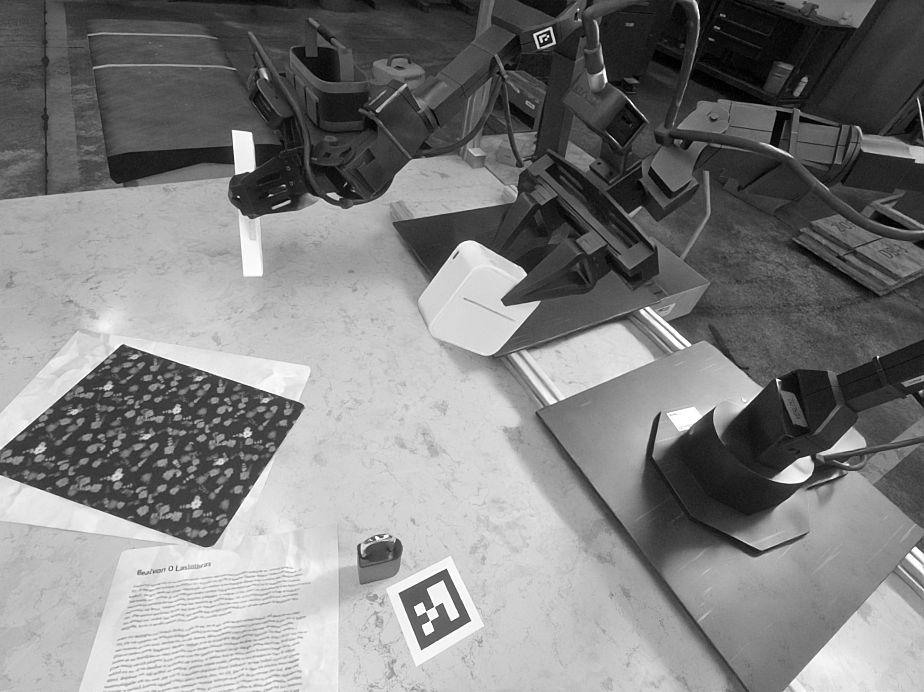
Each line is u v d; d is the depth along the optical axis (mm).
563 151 722
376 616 481
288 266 831
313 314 760
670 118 354
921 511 1823
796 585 539
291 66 1888
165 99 1503
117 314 695
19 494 504
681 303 2235
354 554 519
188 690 417
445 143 3414
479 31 1037
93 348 646
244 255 636
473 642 479
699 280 2287
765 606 517
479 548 546
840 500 632
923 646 552
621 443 638
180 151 1320
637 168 362
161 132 1357
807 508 604
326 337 731
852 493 644
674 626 522
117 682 413
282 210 570
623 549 573
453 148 582
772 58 5278
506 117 590
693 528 568
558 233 826
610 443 635
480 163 1207
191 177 1390
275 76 514
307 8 5251
